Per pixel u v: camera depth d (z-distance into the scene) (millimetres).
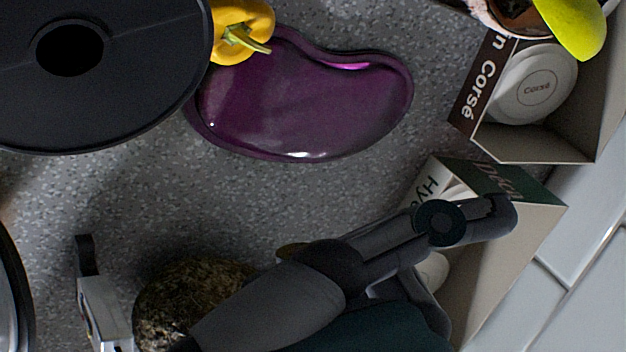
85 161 457
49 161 448
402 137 539
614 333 560
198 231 524
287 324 207
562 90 540
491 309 607
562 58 522
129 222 497
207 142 481
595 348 573
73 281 510
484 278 617
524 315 635
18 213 461
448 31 496
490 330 666
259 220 538
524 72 515
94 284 459
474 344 682
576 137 553
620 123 566
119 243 505
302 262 224
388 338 211
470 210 247
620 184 564
